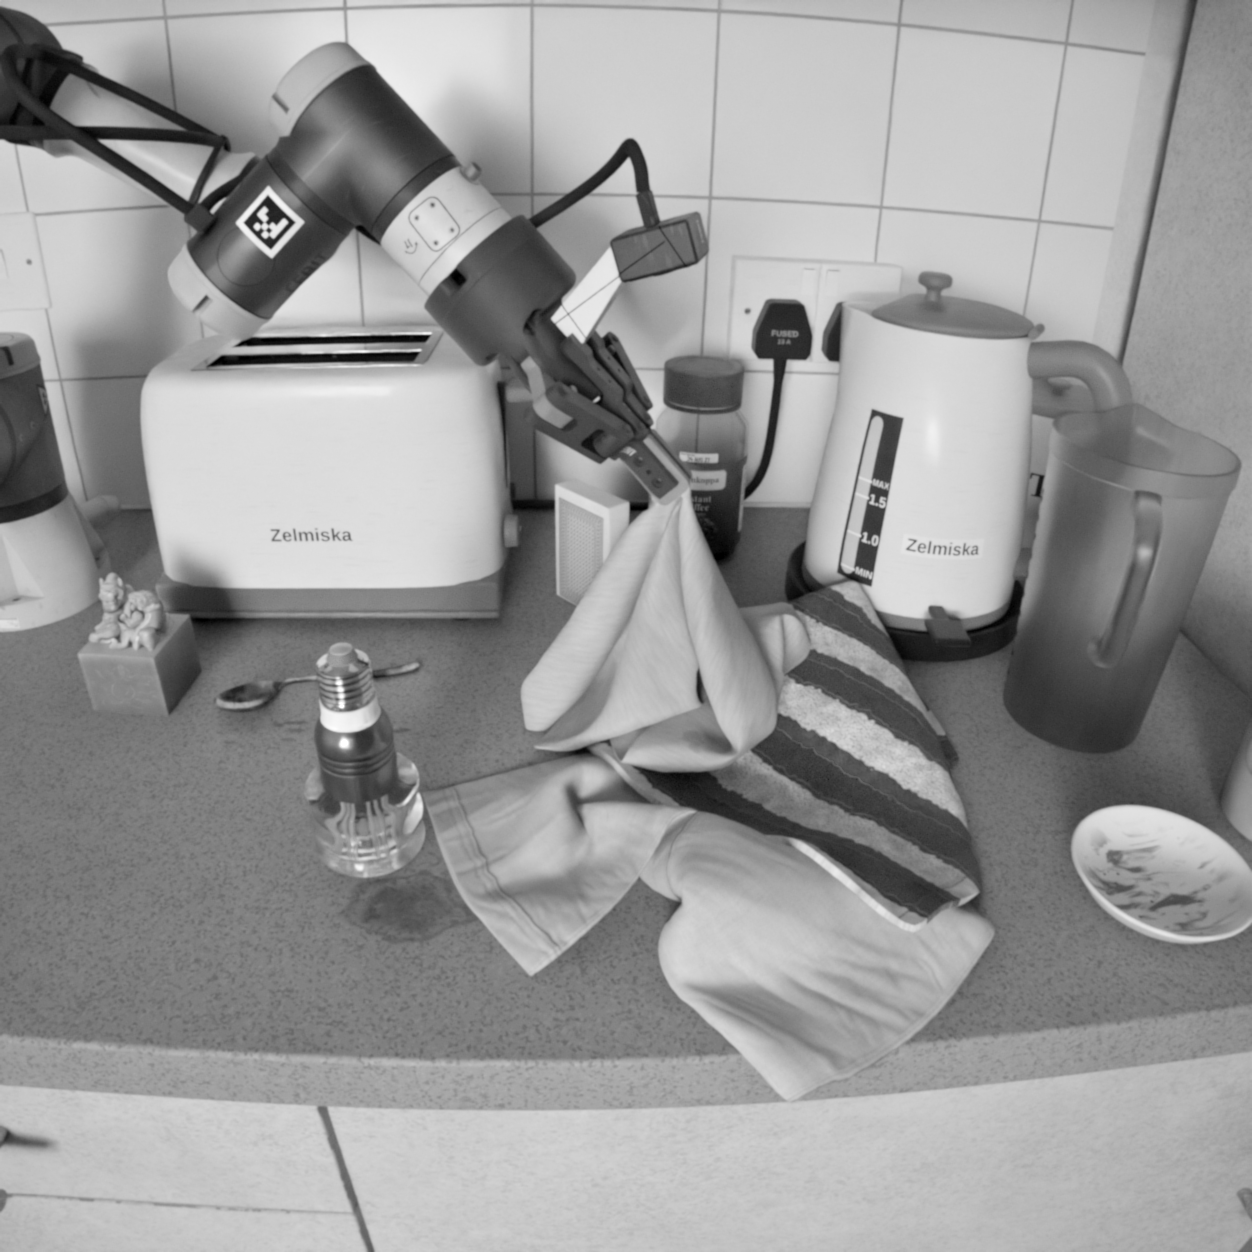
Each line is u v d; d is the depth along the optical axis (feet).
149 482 2.070
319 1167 1.459
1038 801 1.705
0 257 2.423
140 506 2.829
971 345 1.890
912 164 2.459
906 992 1.298
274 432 1.972
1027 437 2.035
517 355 1.581
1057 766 1.800
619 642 1.960
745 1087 1.258
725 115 2.385
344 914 1.430
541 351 1.564
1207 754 1.831
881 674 1.863
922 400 1.951
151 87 2.260
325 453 2.000
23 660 2.036
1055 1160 1.572
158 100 2.277
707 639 1.686
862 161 2.453
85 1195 1.510
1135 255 2.611
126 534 2.661
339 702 1.389
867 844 1.507
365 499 2.054
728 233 2.540
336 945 1.374
